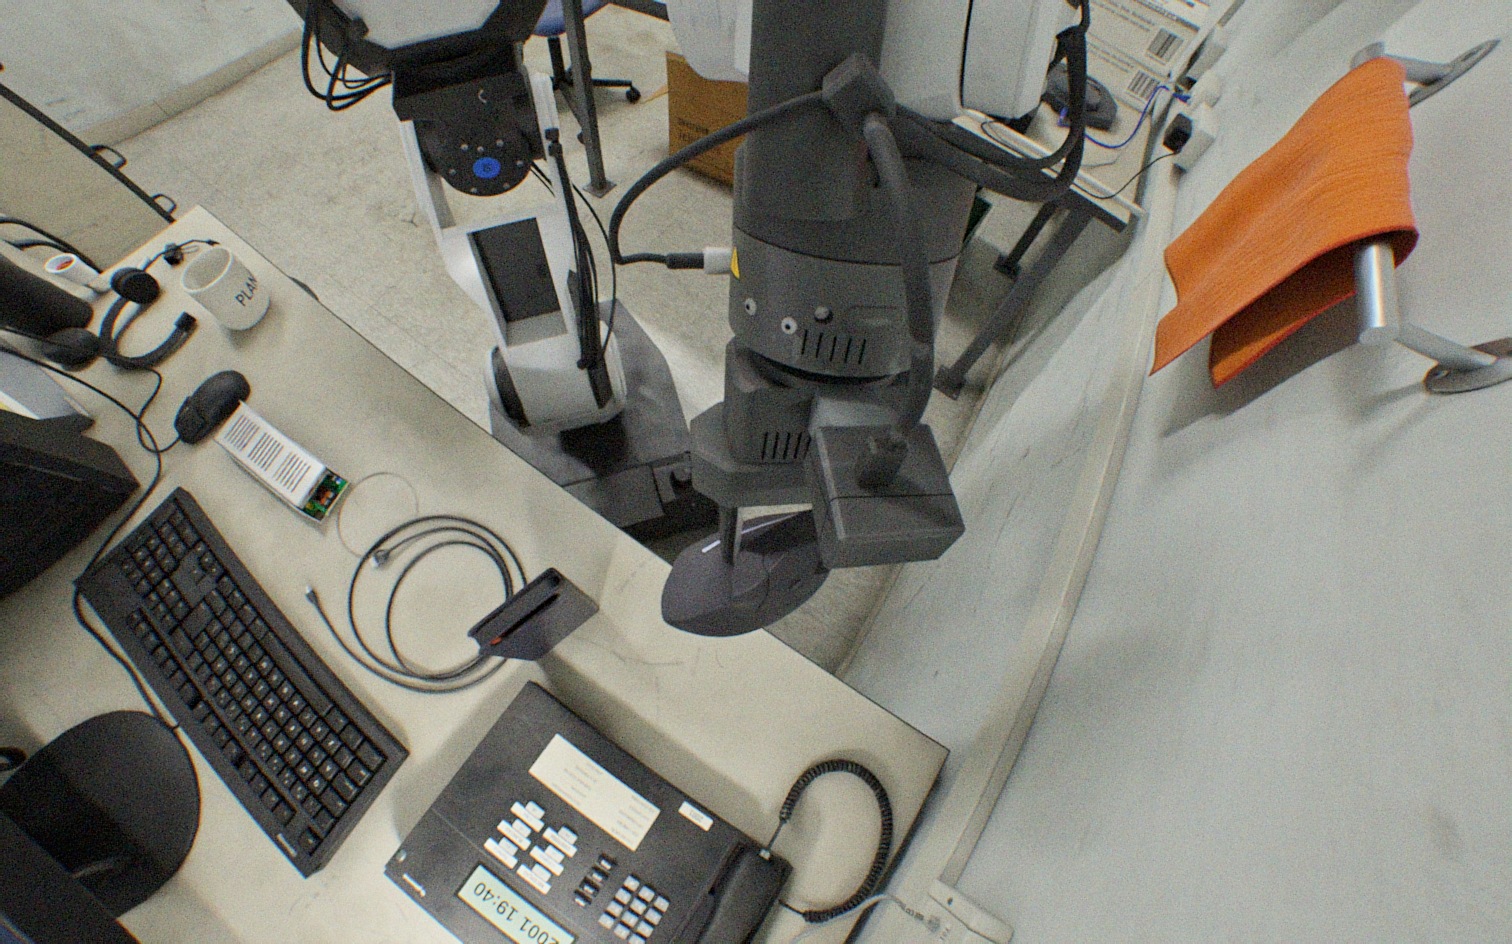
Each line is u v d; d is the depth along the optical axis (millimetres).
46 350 549
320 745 427
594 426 1220
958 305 1663
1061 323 1100
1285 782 195
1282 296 322
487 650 368
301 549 516
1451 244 259
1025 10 106
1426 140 317
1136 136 956
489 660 496
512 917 370
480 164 517
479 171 526
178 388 573
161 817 393
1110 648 389
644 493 1147
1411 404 229
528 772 430
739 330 202
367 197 1679
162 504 496
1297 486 277
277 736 420
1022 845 341
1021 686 450
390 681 475
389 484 552
